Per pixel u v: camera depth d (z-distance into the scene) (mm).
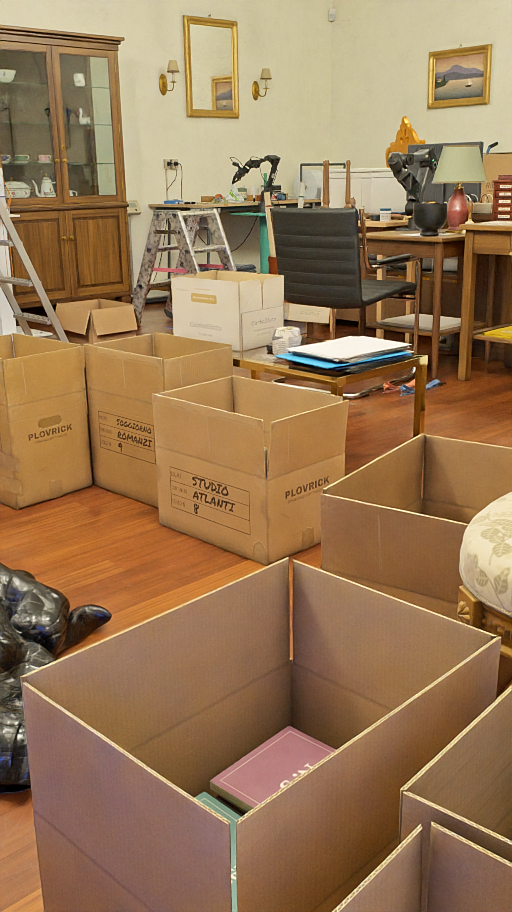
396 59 8015
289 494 2325
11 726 1496
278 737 1324
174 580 2255
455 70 7593
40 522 2652
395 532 1589
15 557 2410
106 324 5227
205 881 851
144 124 7276
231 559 2372
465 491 1998
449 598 1567
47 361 2723
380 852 1007
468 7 7396
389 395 4083
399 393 4117
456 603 1562
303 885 903
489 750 927
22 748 1472
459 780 881
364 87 8337
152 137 7354
